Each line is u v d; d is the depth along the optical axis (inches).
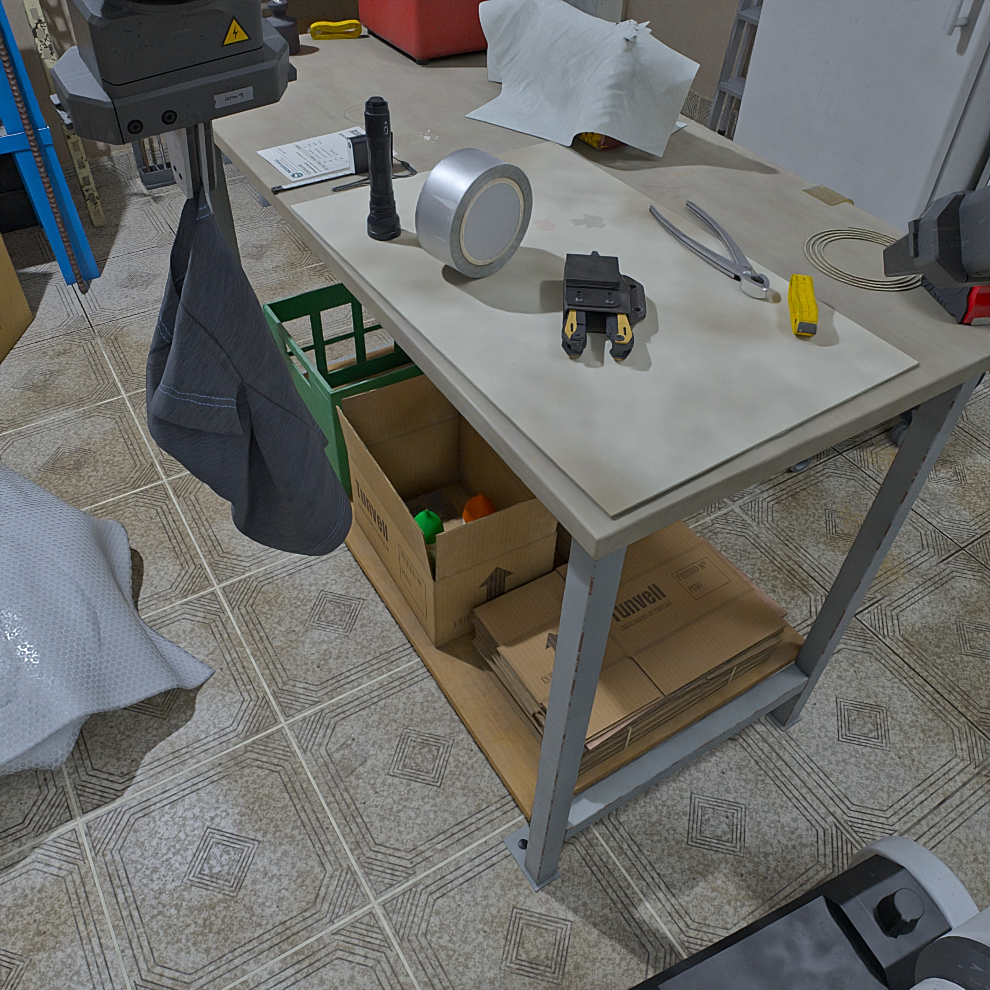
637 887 47.66
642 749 46.54
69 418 75.04
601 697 44.92
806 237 37.24
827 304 33.31
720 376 29.43
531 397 28.25
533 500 45.82
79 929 44.92
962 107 70.23
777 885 47.87
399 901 46.71
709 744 48.02
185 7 15.01
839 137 80.09
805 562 65.52
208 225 19.80
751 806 51.26
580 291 31.07
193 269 20.20
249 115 45.25
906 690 57.44
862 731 55.11
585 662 31.97
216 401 21.76
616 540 24.55
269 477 26.65
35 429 73.86
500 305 32.19
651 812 50.84
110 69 15.44
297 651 58.32
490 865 48.30
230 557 64.13
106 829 48.94
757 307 32.70
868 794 51.96
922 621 61.72
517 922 46.10
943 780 52.71
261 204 104.74
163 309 21.54
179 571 62.99
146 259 94.95
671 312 32.23
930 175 74.03
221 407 21.86
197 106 16.94
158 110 16.50
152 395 22.57
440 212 30.91
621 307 30.50
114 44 15.06
